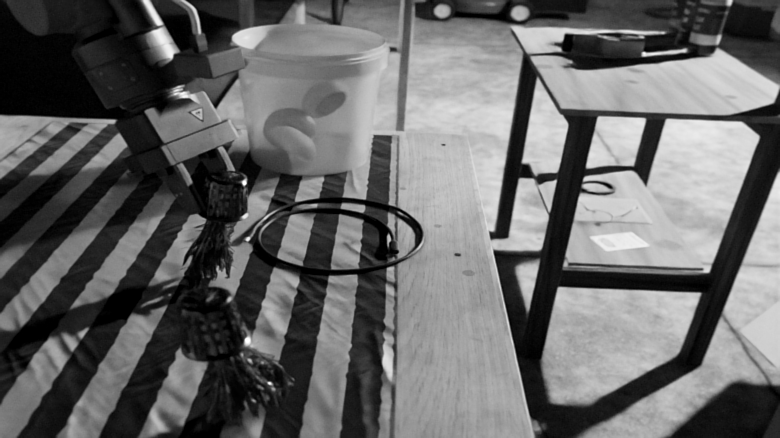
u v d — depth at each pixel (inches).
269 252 33.55
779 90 59.56
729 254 66.05
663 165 122.40
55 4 25.66
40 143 44.54
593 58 71.94
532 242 96.11
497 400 25.02
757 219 63.95
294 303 29.86
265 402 23.13
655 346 76.38
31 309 28.80
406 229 36.17
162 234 34.72
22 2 26.11
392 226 36.34
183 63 25.67
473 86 160.38
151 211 36.85
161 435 22.89
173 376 25.46
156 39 27.30
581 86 62.85
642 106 58.31
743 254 66.02
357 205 38.34
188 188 28.63
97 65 26.92
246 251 33.56
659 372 72.50
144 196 38.38
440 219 37.30
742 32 218.05
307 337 27.80
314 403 24.50
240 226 35.75
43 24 26.01
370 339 27.84
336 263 32.88
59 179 39.92
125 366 25.87
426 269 32.75
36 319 28.21
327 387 25.26
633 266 68.47
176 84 27.34
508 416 24.32
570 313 81.37
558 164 90.31
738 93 62.68
